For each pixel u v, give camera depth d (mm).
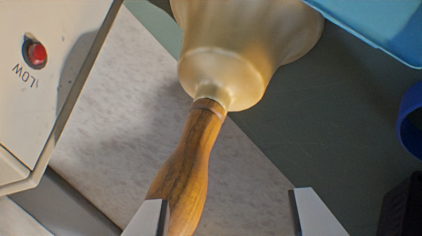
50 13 434
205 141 438
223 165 620
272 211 645
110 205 700
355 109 536
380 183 582
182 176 417
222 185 638
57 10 438
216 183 639
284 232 660
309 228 268
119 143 636
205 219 677
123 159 649
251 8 463
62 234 745
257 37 460
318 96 537
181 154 428
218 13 463
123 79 582
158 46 549
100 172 670
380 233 556
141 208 297
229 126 587
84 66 442
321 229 266
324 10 458
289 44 479
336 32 495
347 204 608
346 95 530
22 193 714
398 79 508
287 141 576
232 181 631
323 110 545
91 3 456
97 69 582
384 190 586
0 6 412
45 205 718
